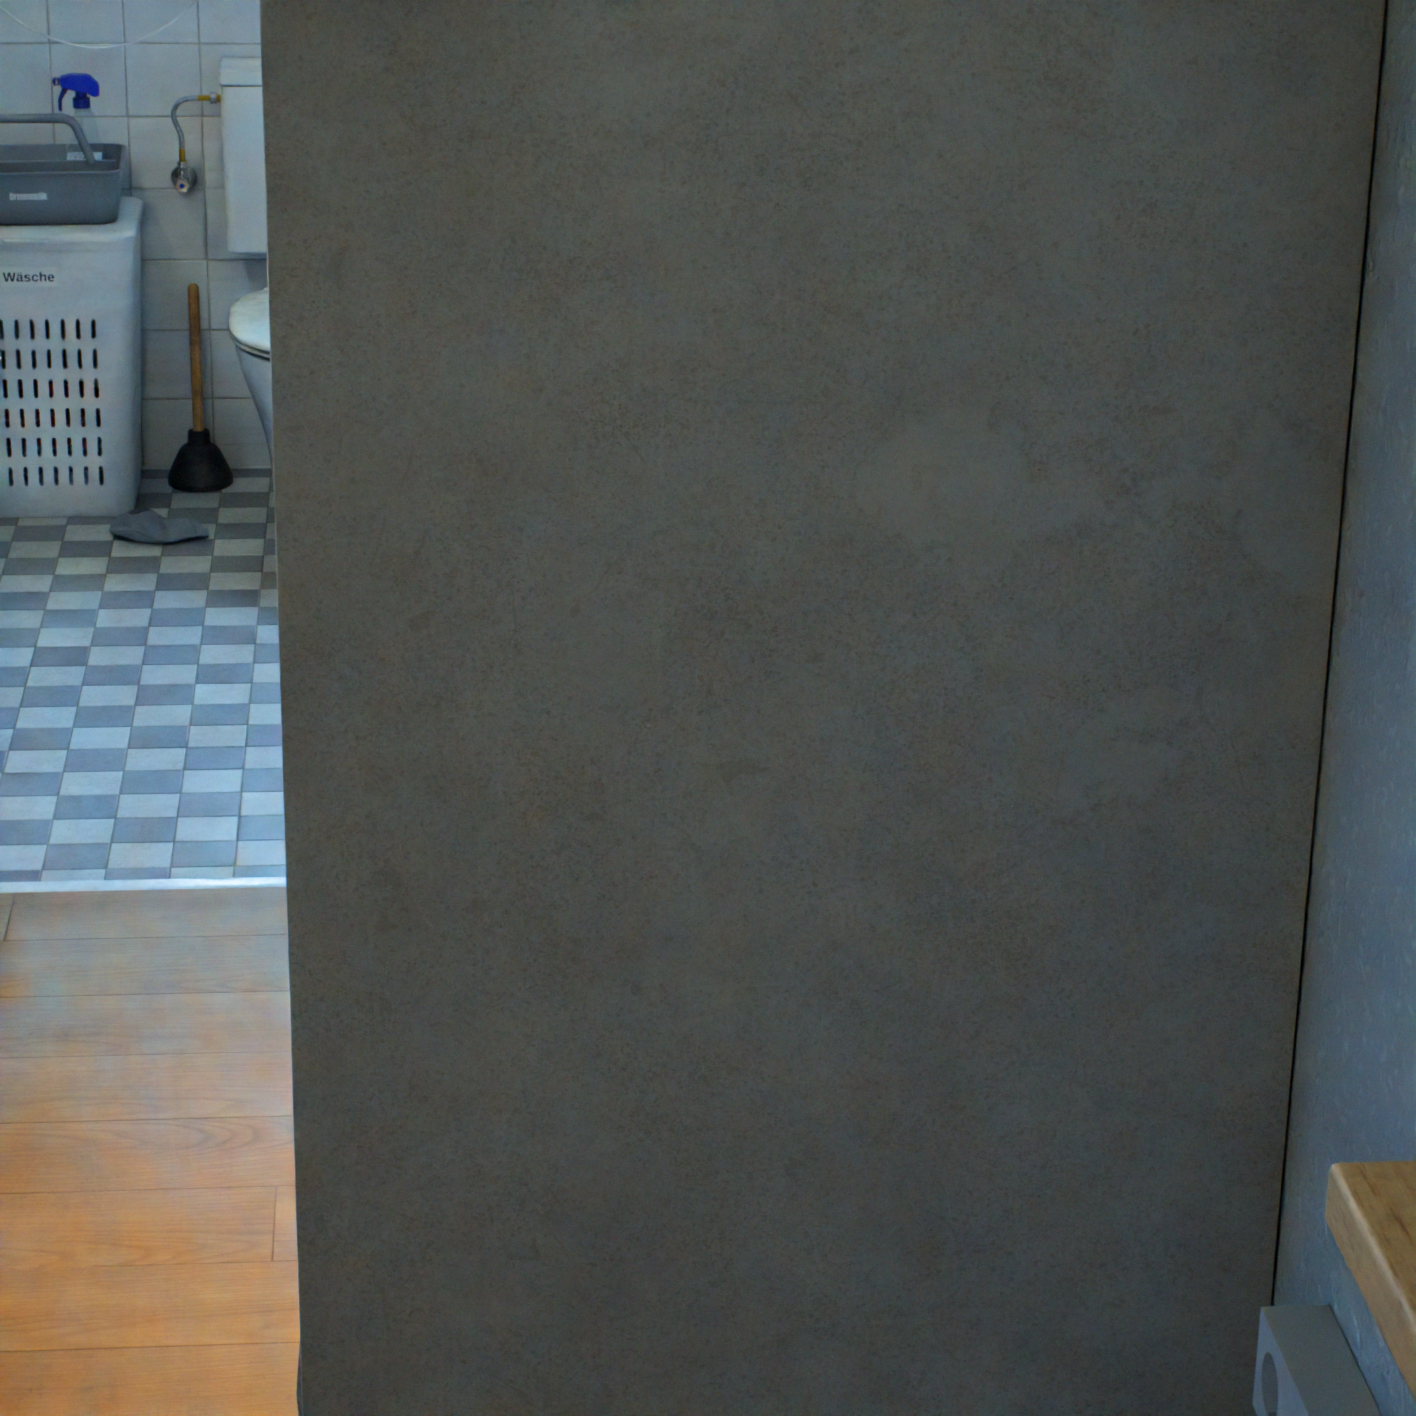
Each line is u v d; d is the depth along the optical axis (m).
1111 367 1.938
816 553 1.963
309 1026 2.043
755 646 1.980
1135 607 1.993
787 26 1.851
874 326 1.917
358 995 2.038
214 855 5.601
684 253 1.892
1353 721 1.971
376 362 1.899
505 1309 2.125
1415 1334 0.910
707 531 1.952
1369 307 1.925
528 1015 2.053
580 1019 2.057
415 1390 2.141
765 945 2.050
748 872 2.032
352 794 1.991
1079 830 2.042
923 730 2.009
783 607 1.973
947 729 2.010
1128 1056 2.100
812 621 1.978
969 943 2.062
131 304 6.997
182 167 7.157
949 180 1.890
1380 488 1.909
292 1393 4.163
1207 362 1.942
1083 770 2.028
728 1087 2.083
